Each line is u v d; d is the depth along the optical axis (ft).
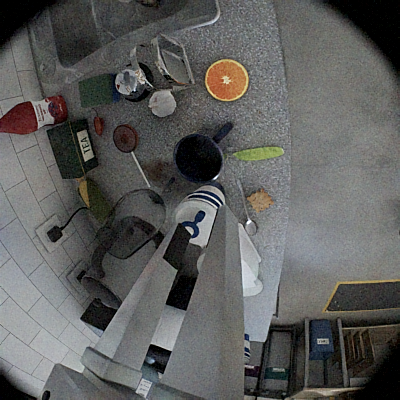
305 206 4.160
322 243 4.482
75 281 1.823
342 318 5.755
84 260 1.999
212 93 1.010
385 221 3.486
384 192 3.198
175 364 0.183
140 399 0.190
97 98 1.148
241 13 0.714
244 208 1.375
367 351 4.402
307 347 5.250
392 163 2.830
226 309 0.215
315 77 2.705
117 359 0.246
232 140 1.148
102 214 1.678
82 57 1.339
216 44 0.857
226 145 1.036
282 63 0.807
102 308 1.714
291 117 3.294
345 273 4.685
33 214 1.437
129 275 1.437
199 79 1.003
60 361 1.468
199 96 1.061
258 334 2.318
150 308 0.333
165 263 0.400
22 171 1.315
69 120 1.443
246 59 0.859
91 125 1.404
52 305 1.539
